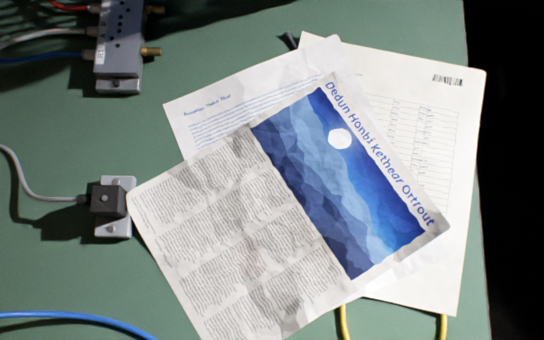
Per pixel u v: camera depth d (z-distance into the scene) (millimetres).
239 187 584
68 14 645
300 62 618
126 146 600
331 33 634
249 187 584
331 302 547
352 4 644
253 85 609
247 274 559
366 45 629
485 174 1459
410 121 603
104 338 546
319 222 568
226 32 636
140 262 565
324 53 621
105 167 593
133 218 566
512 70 1539
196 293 556
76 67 626
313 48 621
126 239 572
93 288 559
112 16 614
